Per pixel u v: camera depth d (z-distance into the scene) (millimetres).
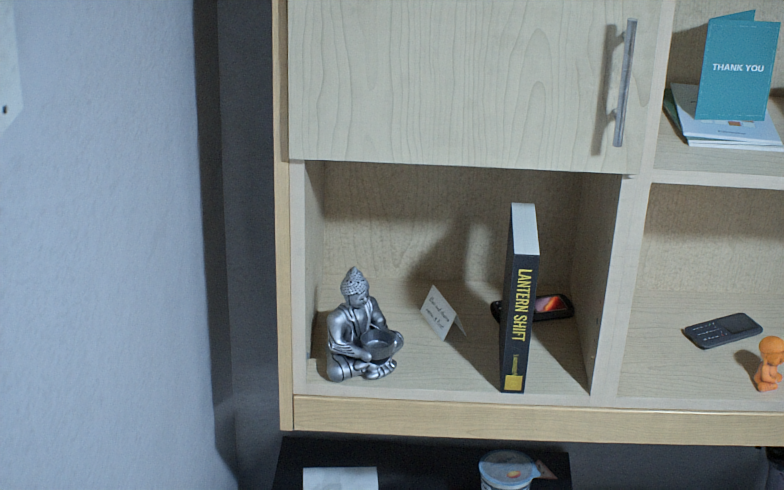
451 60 1364
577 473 2101
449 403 1637
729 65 1535
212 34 1664
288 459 1994
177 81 1437
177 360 1521
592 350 1626
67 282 1003
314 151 1430
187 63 1494
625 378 1664
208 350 1764
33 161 893
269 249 1890
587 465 2091
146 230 1308
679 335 1767
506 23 1338
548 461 2007
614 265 1517
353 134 1416
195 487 1686
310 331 1673
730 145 1526
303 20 1346
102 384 1136
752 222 1819
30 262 898
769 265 1857
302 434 2079
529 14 1331
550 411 1635
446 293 1858
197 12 1540
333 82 1384
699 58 1686
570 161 1423
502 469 1825
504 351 1591
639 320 1803
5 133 824
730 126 1557
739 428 1640
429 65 1368
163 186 1388
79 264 1039
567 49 1351
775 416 1627
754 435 1646
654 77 1385
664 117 1614
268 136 1790
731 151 1519
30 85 874
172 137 1426
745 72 1542
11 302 855
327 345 1636
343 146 1425
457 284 1884
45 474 951
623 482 2109
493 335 1755
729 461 2077
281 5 1353
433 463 1996
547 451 2032
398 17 1340
